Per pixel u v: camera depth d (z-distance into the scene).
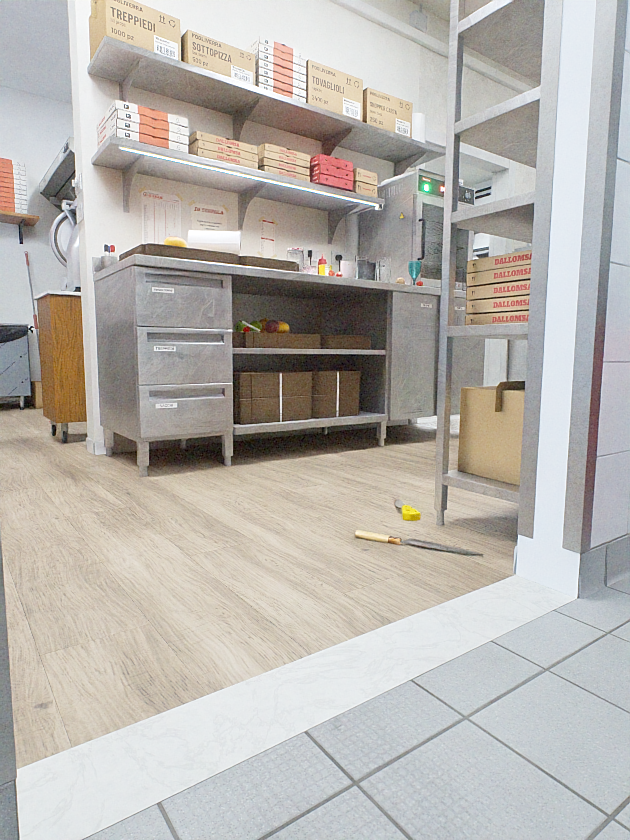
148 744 0.712
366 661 0.908
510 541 1.499
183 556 1.372
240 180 2.810
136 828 0.587
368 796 0.633
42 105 5.024
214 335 2.351
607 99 1.033
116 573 1.264
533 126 1.441
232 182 2.844
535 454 1.207
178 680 0.852
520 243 4.606
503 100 4.293
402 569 1.299
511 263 1.478
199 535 1.531
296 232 3.296
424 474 2.331
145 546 1.441
